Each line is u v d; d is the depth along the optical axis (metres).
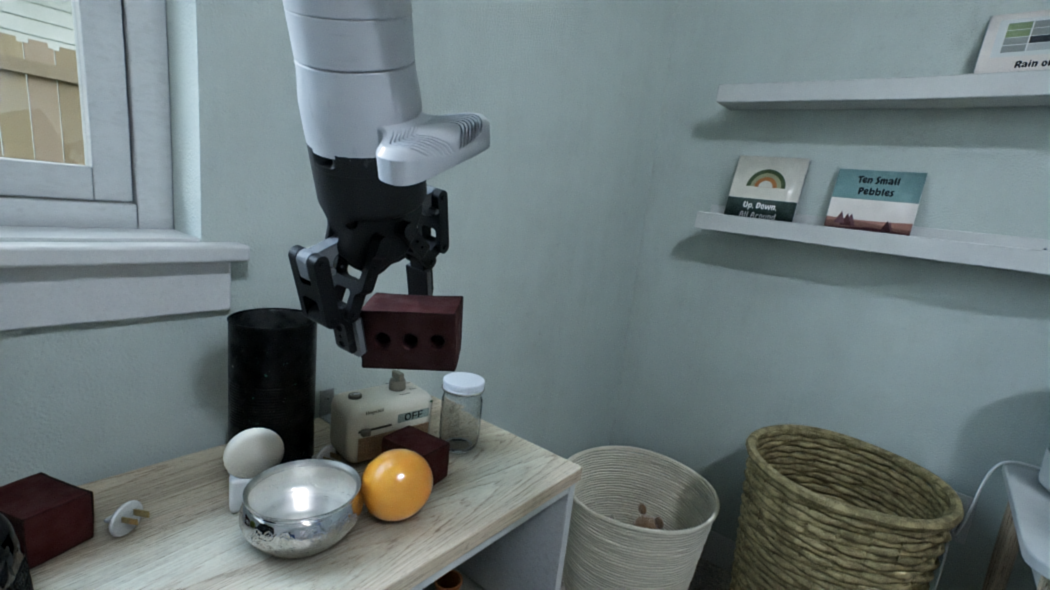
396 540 0.574
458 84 0.933
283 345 0.621
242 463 0.577
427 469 0.606
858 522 0.942
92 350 0.605
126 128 0.659
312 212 0.773
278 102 0.703
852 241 1.175
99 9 0.620
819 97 1.190
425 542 0.576
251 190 0.700
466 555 0.608
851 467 1.253
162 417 0.676
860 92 1.142
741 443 1.475
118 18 0.634
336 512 0.530
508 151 1.069
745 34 1.373
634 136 1.446
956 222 1.147
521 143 1.095
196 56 0.624
